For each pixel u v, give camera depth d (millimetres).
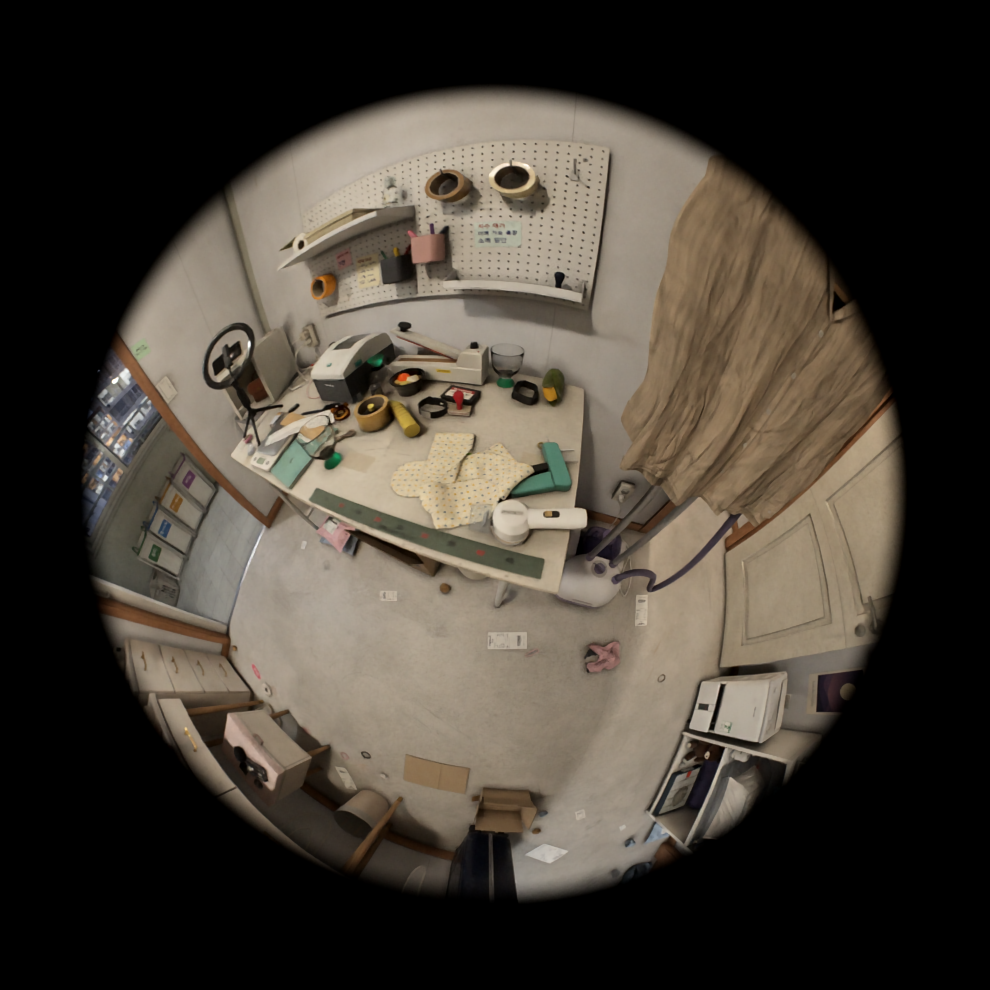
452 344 693
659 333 203
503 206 251
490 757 590
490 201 240
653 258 265
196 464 1023
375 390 577
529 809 315
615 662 826
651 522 1122
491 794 408
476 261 416
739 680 407
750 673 472
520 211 258
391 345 661
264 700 504
